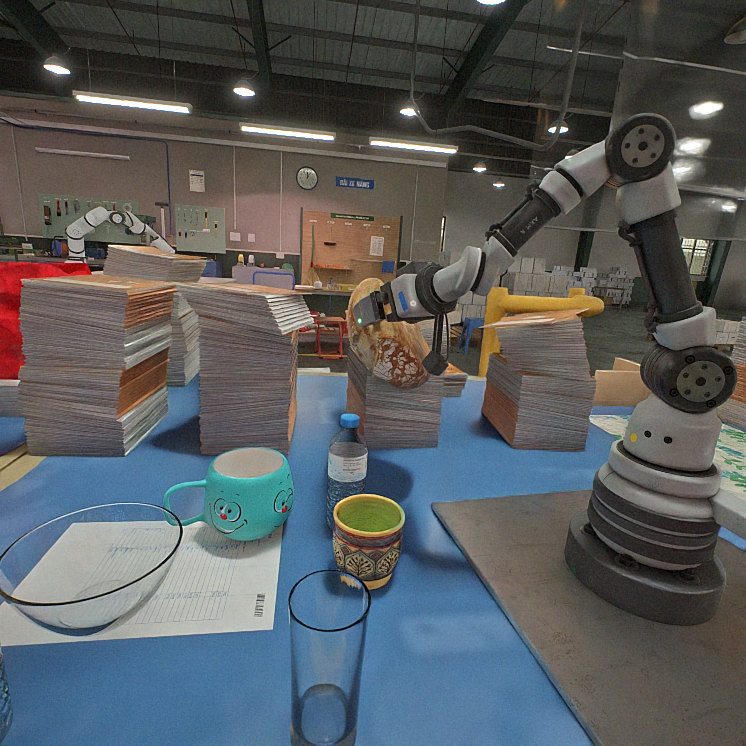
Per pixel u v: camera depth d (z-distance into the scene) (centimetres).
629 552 53.0
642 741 37.7
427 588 55.4
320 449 92.9
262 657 44.5
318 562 58.7
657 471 50.7
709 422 49.5
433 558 61.1
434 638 48.1
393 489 78.7
